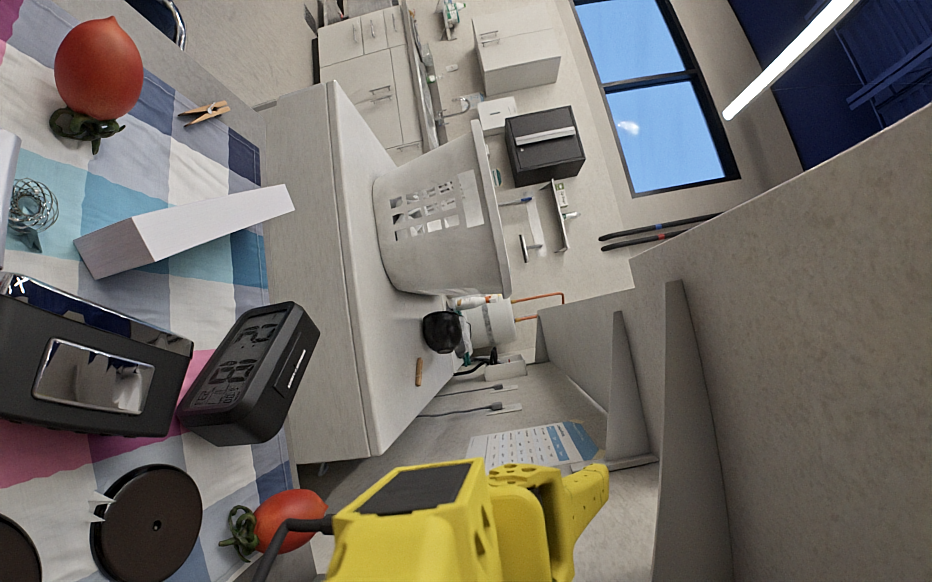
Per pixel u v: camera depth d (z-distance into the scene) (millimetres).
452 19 2827
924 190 73
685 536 210
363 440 451
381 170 718
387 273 622
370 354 480
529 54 2459
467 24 2918
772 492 162
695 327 227
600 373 721
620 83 2695
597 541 337
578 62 2754
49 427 112
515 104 2761
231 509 248
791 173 2444
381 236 609
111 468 166
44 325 113
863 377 105
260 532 238
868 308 100
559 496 112
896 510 85
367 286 520
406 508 61
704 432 218
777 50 2584
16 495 107
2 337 95
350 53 2306
